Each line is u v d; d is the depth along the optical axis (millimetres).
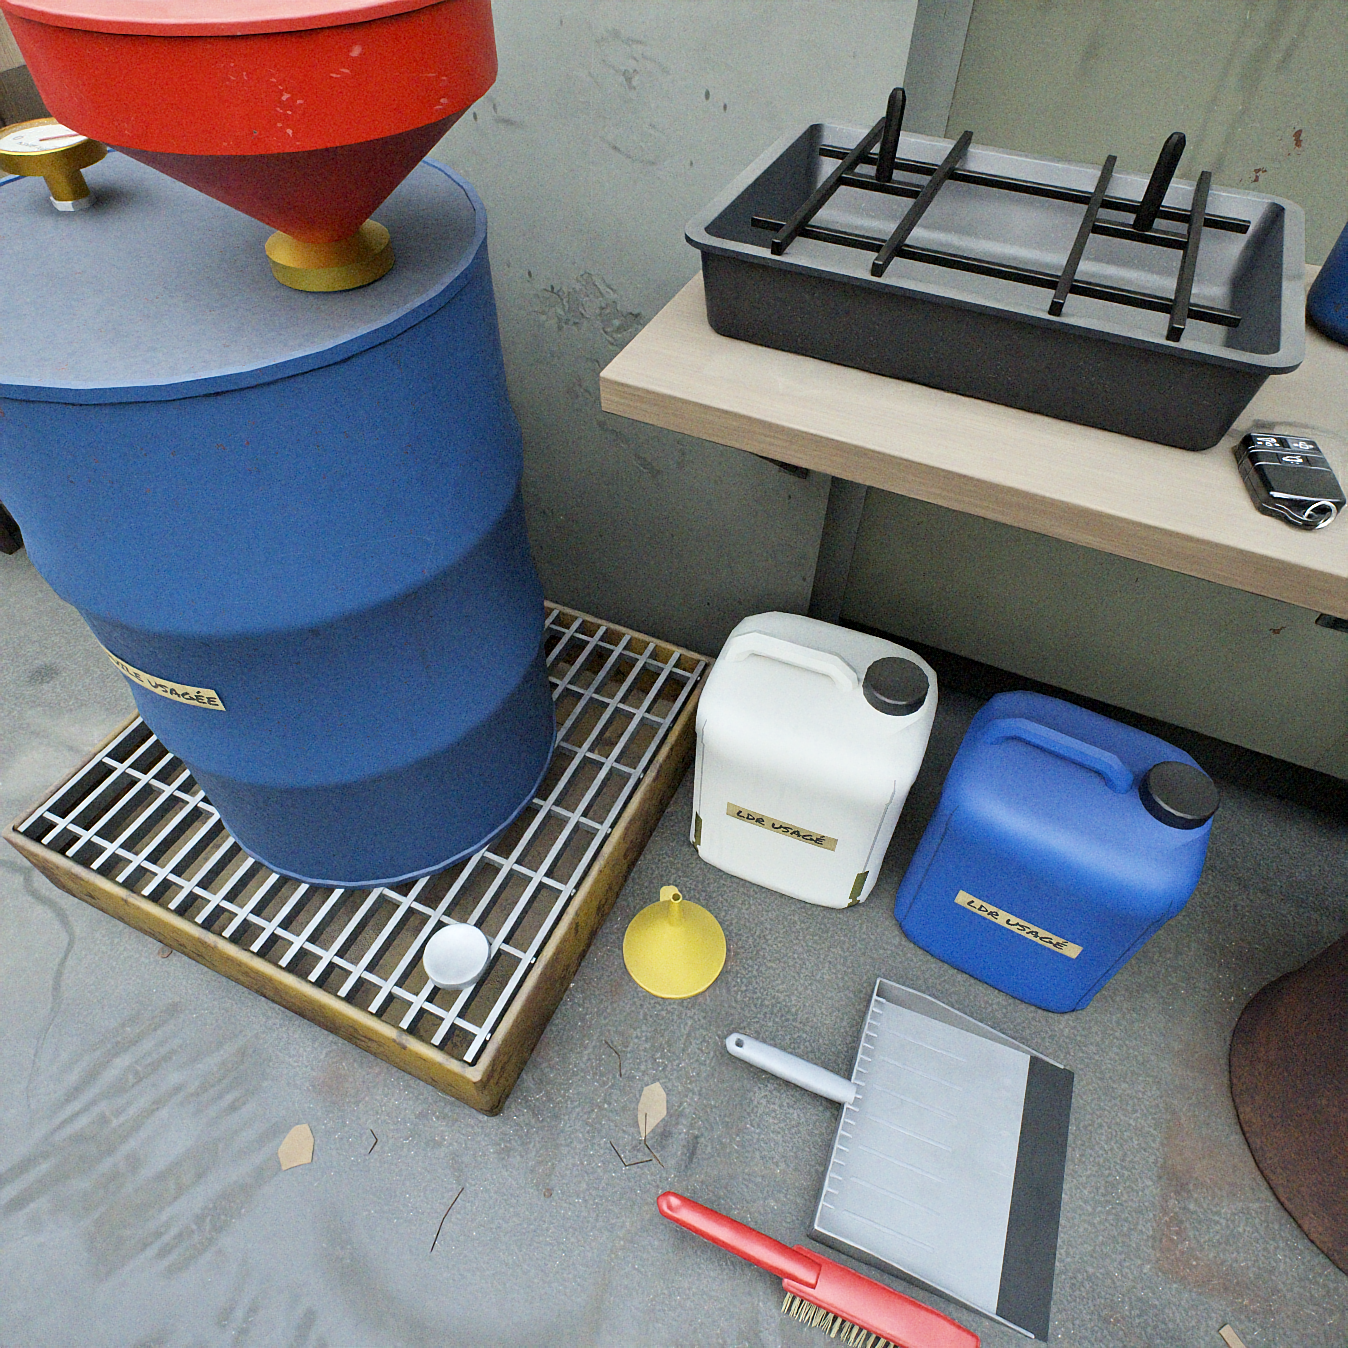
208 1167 854
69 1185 842
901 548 1211
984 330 462
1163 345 422
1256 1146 868
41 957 984
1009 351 465
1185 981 989
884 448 466
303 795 784
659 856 1079
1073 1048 940
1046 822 789
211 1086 901
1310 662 1074
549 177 810
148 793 1001
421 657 716
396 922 891
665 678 1106
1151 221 479
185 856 937
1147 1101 907
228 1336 770
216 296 550
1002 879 838
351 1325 776
